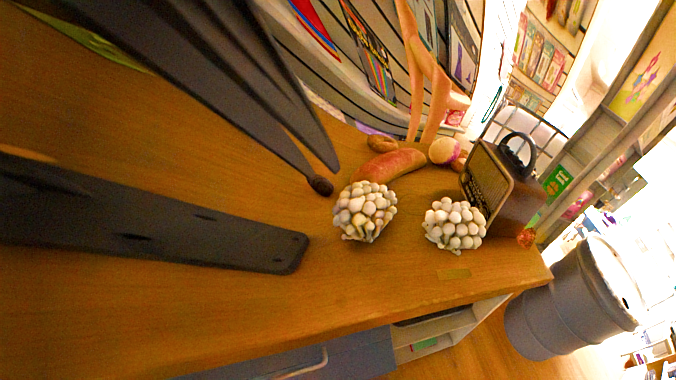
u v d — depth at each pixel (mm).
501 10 2241
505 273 350
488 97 2954
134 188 124
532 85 1869
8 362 92
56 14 165
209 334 108
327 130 260
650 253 3426
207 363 111
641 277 3724
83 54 161
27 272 103
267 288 128
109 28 89
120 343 100
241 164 167
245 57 92
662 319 2433
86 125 139
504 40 2380
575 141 572
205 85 100
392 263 235
